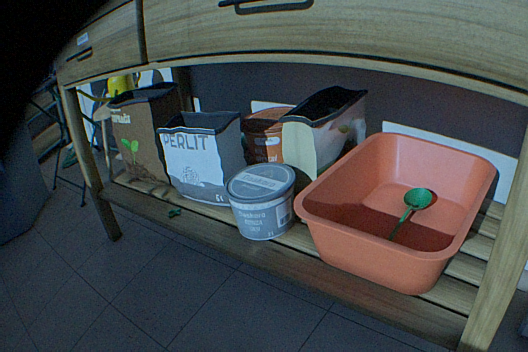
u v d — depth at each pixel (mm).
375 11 295
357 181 880
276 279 1064
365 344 940
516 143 877
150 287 1019
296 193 908
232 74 1072
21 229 1176
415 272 670
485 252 840
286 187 763
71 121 737
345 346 933
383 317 710
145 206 921
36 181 1249
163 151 895
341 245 705
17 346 800
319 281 756
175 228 856
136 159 921
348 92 890
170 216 878
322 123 752
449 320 709
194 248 1138
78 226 1225
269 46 369
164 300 990
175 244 1149
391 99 944
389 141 923
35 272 1035
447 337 684
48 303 940
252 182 779
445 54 306
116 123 849
